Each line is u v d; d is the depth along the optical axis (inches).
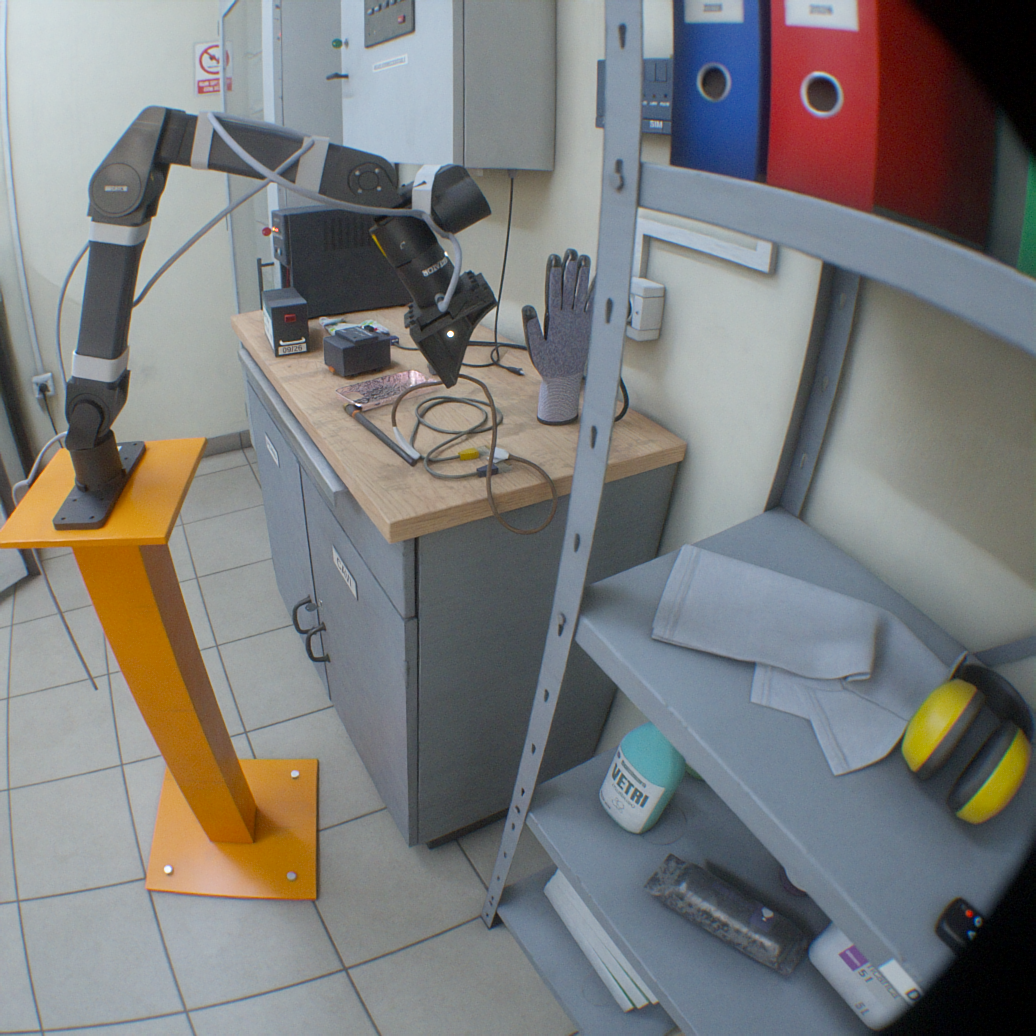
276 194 53.21
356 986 36.19
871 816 13.17
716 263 27.72
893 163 9.23
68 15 57.45
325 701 60.92
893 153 9.09
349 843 47.39
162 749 38.40
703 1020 18.16
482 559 30.54
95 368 24.86
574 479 19.85
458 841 47.54
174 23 65.31
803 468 25.61
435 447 31.25
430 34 31.18
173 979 35.14
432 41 31.28
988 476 16.76
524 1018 33.47
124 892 41.25
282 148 21.48
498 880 35.77
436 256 24.74
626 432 33.60
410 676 32.92
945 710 12.72
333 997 35.29
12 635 66.39
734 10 10.12
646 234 30.80
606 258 15.69
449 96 31.82
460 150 33.61
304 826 48.21
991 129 10.84
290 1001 34.75
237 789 43.85
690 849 26.33
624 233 14.76
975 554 17.82
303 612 58.39
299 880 43.70
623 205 14.43
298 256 48.16
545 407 33.76
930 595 20.25
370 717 43.47
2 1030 27.14
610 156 14.18
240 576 77.41
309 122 50.21
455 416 35.10
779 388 26.40
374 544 31.88
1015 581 15.96
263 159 21.63
